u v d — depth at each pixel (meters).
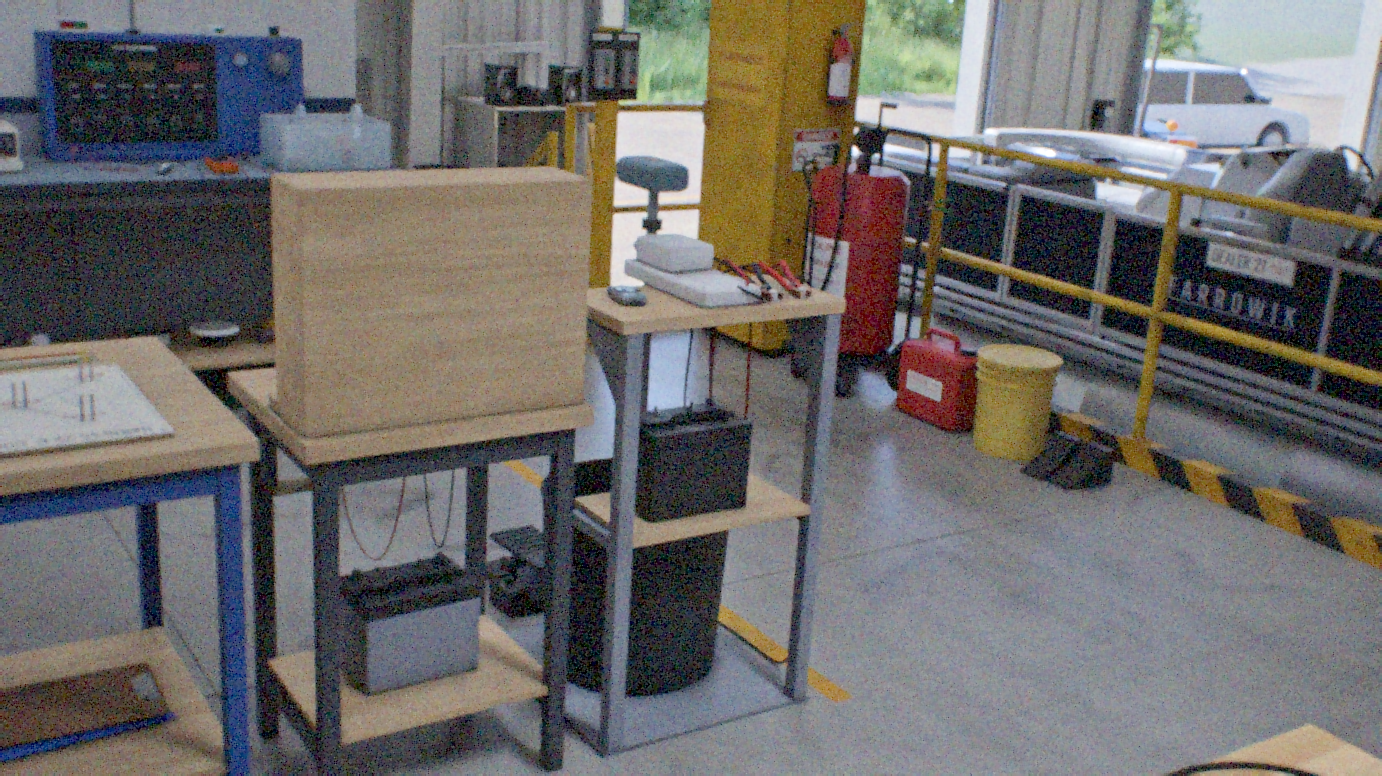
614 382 3.042
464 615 3.087
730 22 6.418
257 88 5.407
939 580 4.272
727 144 6.541
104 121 5.137
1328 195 6.945
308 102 5.728
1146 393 5.306
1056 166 5.549
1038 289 7.615
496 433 2.812
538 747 3.244
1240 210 8.258
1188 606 4.202
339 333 2.610
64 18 5.033
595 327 3.086
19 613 3.717
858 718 3.457
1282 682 3.775
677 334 6.867
